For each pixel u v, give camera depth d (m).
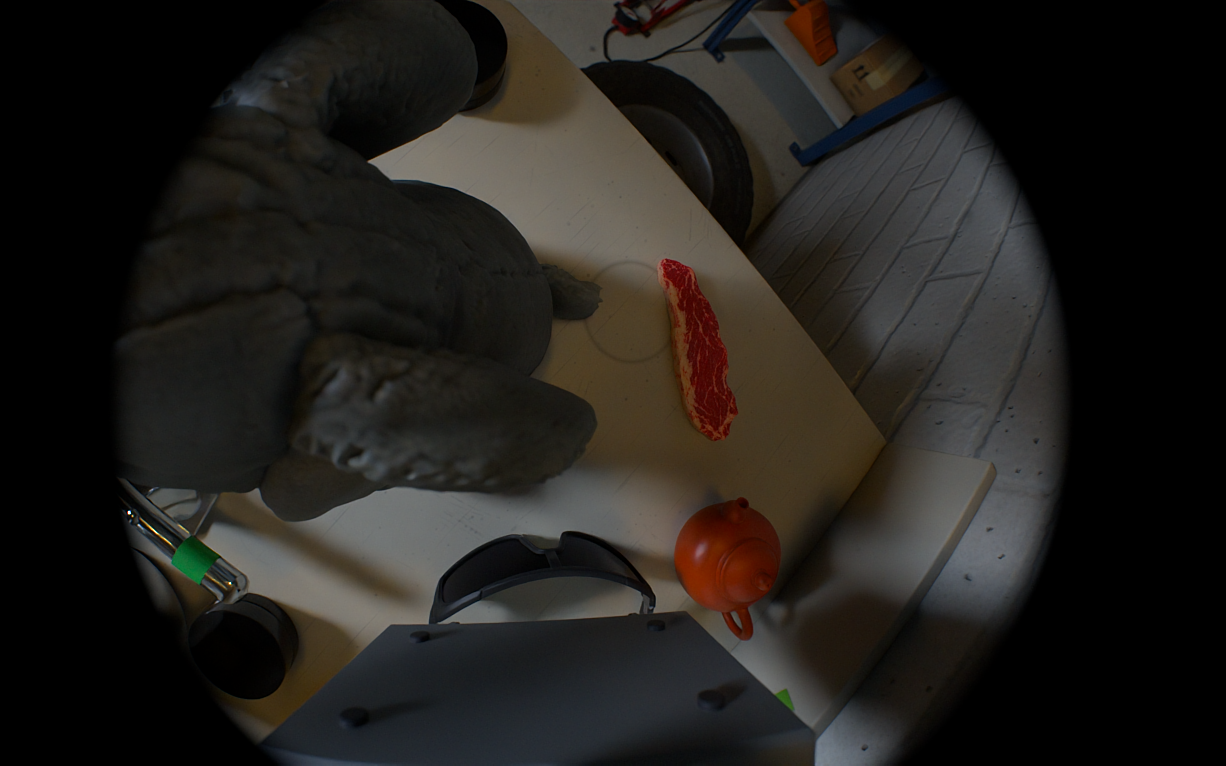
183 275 0.057
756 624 0.351
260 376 0.069
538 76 0.270
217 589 0.191
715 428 0.316
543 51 0.269
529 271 0.192
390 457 0.080
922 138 0.848
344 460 0.081
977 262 0.464
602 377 0.299
